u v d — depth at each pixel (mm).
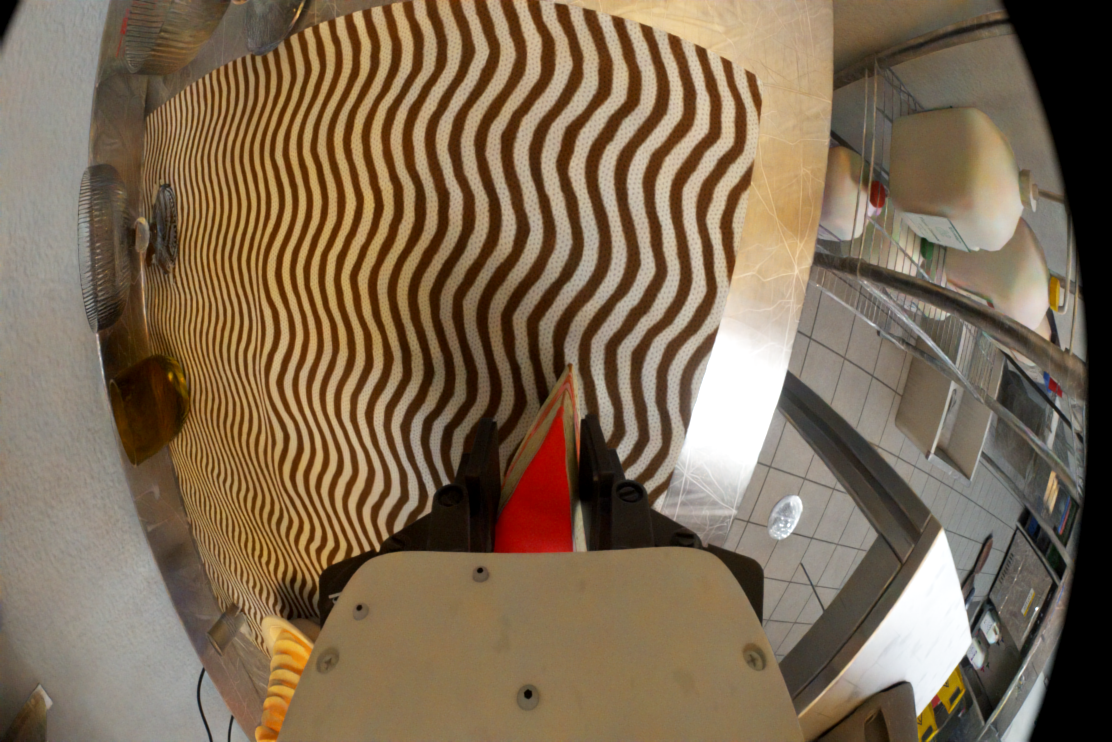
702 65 116
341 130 161
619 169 142
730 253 140
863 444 209
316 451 234
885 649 136
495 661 52
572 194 150
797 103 107
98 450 223
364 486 232
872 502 181
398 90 150
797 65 100
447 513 101
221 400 253
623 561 72
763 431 160
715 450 170
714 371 159
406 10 135
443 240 169
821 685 164
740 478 171
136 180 203
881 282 309
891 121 259
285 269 195
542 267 163
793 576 1134
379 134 159
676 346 159
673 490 182
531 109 142
